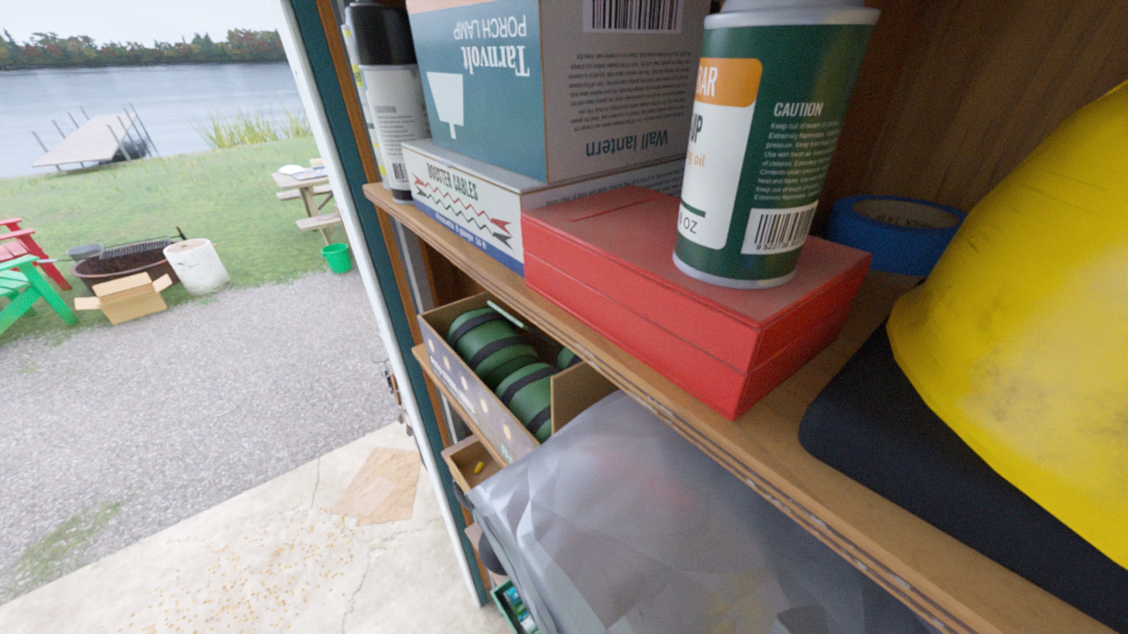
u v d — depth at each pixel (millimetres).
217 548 1898
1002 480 149
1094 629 141
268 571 1810
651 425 277
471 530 1142
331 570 1812
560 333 303
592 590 193
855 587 200
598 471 248
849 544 173
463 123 383
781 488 191
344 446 2379
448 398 683
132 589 1757
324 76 638
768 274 203
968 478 152
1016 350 151
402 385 1046
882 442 168
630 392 257
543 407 506
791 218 188
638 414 291
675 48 339
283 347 3181
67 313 3445
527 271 334
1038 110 338
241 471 2245
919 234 335
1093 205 137
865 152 422
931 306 200
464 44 334
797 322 211
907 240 341
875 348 215
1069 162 150
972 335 169
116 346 3216
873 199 410
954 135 381
